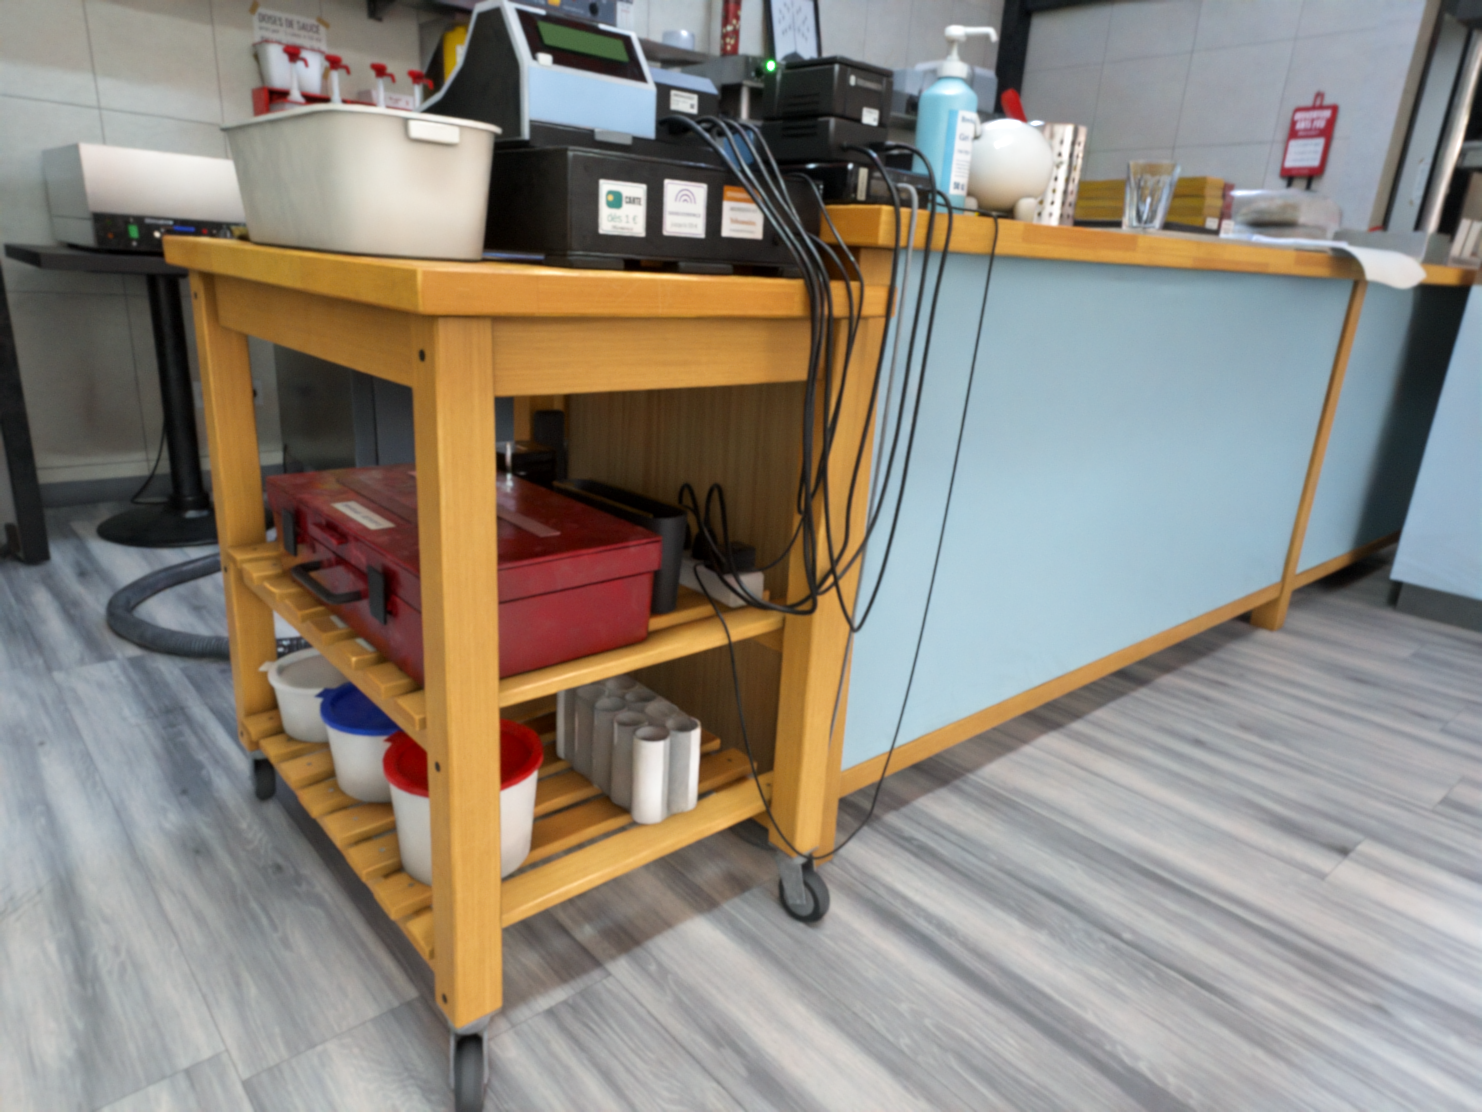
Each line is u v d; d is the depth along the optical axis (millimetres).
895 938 1262
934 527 1394
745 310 923
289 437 3205
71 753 1592
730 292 905
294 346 1045
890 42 4663
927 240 1080
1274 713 1998
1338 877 1458
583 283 800
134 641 1997
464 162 857
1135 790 1664
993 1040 1108
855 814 1538
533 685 964
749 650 1415
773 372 1017
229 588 1356
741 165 993
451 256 878
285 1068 1020
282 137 901
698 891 1331
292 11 2996
